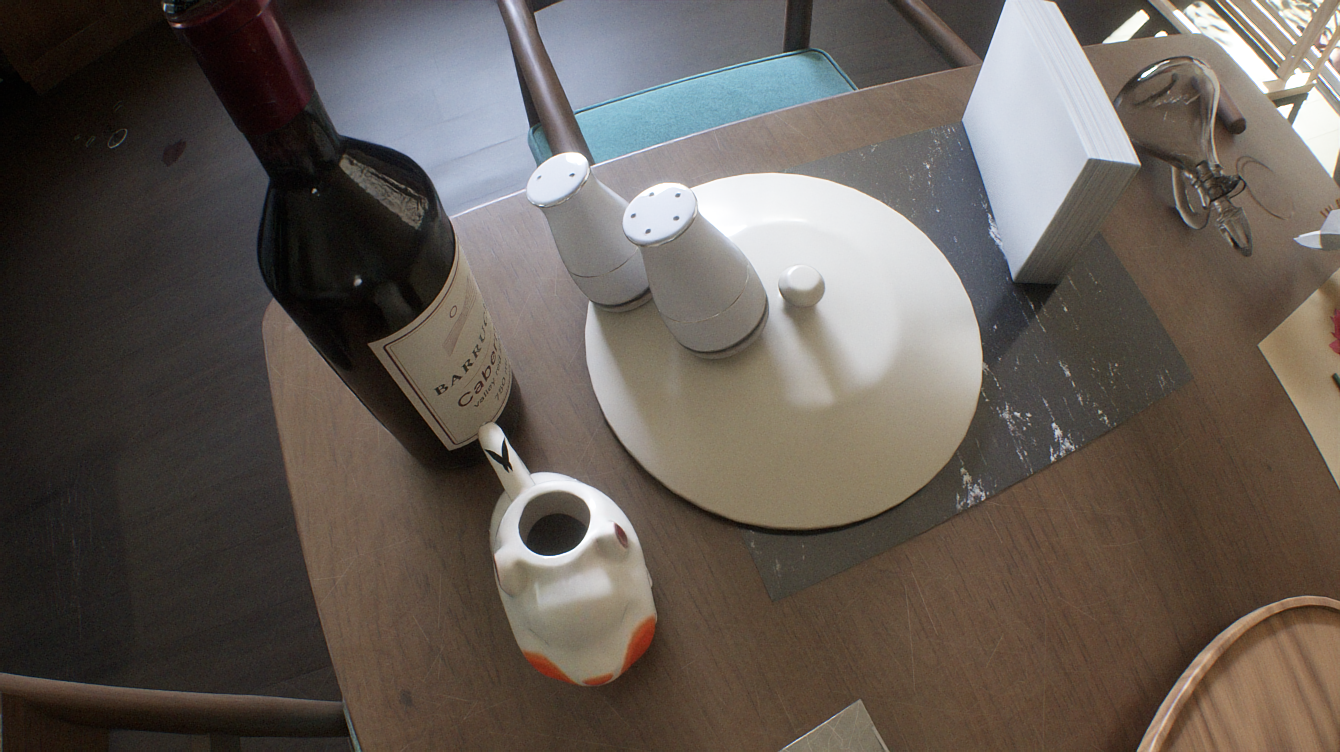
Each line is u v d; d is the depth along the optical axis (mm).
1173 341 426
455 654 365
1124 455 396
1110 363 420
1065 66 361
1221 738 294
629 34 1616
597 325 424
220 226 1437
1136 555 371
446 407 333
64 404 1274
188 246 1421
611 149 858
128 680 1045
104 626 1084
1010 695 345
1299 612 317
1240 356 421
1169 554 370
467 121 1515
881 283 407
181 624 1092
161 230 1448
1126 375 416
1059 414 407
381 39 1661
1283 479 383
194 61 1711
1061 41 371
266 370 1286
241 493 1189
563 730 349
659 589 377
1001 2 1691
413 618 372
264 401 1260
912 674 354
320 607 374
